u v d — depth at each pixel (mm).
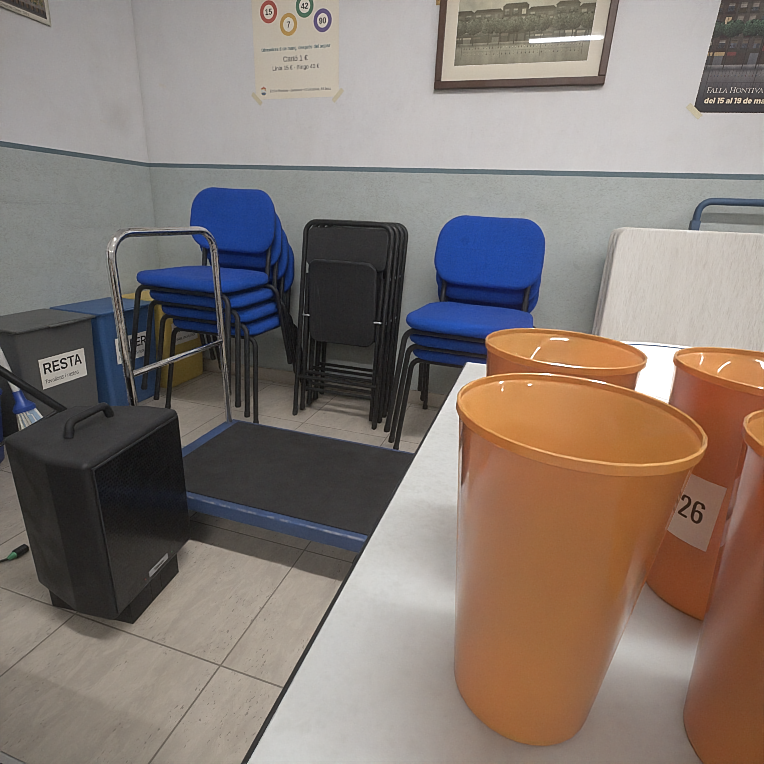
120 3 2250
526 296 1927
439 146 2081
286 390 2597
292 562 1332
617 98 1835
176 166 2498
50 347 1847
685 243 1679
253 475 1433
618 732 181
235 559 1333
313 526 1220
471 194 2101
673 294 1716
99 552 973
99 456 943
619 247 1742
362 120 2145
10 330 1709
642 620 233
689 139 1807
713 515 214
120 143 2361
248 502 1301
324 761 167
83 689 959
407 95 2057
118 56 2281
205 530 1446
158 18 2285
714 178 1820
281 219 2410
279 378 2701
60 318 1913
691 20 1700
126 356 1272
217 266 1583
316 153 2254
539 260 1844
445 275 1978
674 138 1820
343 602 235
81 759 839
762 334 1657
